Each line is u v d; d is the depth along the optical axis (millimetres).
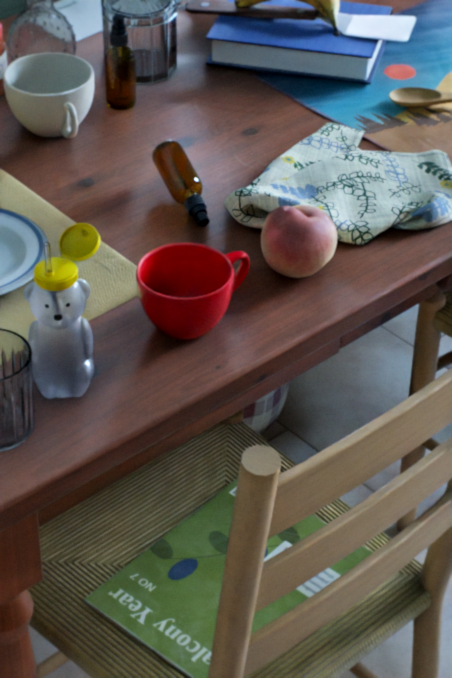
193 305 1470
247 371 1487
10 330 1524
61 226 1674
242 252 1537
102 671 1566
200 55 2006
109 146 1817
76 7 2111
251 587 1281
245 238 1665
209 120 1870
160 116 1876
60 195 1730
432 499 2408
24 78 1854
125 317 1548
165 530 1717
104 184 1749
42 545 1699
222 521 1724
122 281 1593
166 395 1451
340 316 1557
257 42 1946
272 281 1601
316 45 1939
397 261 1633
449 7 2128
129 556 1686
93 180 1756
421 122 1869
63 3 2121
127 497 1760
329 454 1247
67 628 1608
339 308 1565
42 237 1629
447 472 1447
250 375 1493
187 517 1728
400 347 2718
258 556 1253
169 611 1615
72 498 1498
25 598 1507
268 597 1323
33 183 1749
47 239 1624
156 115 1878
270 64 1966
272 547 1692
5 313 1546
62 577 1658
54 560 1677
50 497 1367
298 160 1767
